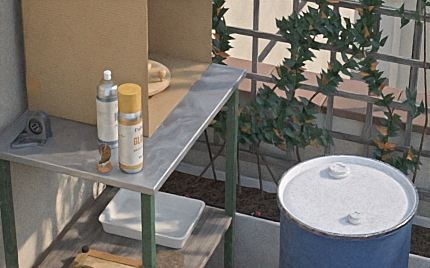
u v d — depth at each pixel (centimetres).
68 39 286.0
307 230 271.8
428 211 367.4
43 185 327.6
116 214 346.7
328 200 283.8
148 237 276.6
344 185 290.3
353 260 272.0
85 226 340.9
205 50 329.0
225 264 356.3
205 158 394.3
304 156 377.6
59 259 324.9
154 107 304.0
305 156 377.4
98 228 340.0
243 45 506.8
